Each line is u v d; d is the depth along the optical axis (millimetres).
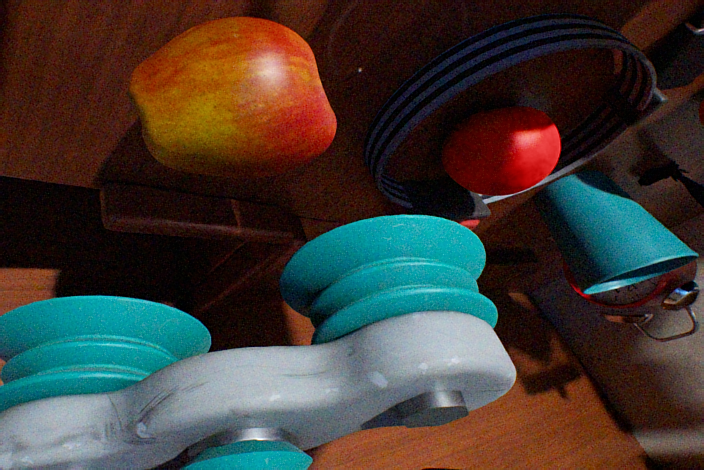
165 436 50
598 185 320
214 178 226
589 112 256
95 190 385
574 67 214
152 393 52
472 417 484
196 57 117
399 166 260
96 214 371
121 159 196
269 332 399
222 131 122
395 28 165
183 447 54
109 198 199
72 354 62
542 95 228
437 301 54
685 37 203
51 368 62
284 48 121
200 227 220
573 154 268
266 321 404
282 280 67
